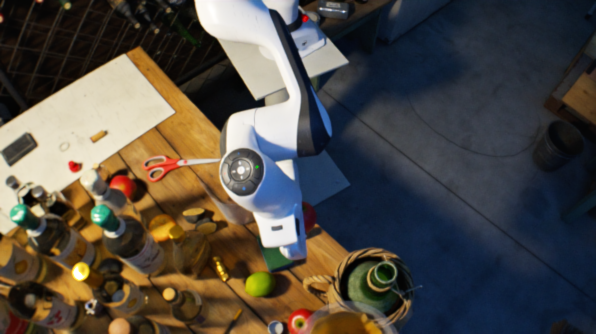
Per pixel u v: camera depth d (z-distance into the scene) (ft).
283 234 2.088
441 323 5.371
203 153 3.325
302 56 4.142
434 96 8.191
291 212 2.113
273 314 2.633
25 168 2.789
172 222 2.867
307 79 2.069
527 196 7.071
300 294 2.767
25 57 4.131
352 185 6.552
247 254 2.871
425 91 8.229
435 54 9.029
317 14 6.624
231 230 2.961
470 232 6.407
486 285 5.861
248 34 1.978
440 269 5.909
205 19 1.954
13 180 2.169
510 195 7.017
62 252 2.063
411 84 8.276
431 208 6.562
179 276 2.643
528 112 8.462
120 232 2.054
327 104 7.515
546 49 10.114
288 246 2.174
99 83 3.504
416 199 6.617
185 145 3.333
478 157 7.424
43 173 2.812
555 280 6.092
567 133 7.426
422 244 6.123
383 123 7.493
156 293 2.522
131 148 3.190
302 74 2.030
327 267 2.941
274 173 1.843
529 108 8.548
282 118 1.979
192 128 3.455
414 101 7.995
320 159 6.696
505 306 5.685
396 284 2.267
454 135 7.646
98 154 3.056
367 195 6.490
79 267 1.781
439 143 7.454
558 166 7.268
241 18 1.946
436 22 9.812
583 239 6.690
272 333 2.541
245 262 2.829
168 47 6.257
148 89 3.590
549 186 7.310
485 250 6.245
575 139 7.302
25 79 4.289
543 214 6.885
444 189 6.843
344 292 2.316
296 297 2.747
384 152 7.089
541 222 6.770
